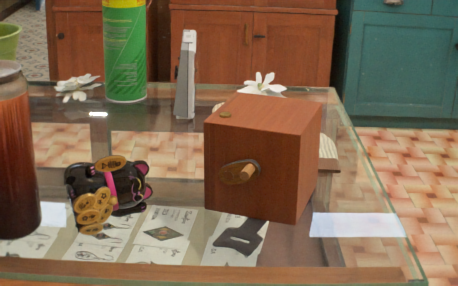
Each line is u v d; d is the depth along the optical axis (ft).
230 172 1.988
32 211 1.865
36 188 1.876
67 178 1.868
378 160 9.106
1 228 1.819
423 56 9.647
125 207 1.960
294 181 1.944
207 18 9.466
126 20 2.885
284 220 2.010
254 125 1.951
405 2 9.287
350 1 9.412
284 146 1.911
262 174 1.976
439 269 6.499
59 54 9.459
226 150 1.990
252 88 3.126
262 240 1.931
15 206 1.807
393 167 8.891
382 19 9.402
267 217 2.029
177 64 9.764
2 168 1.743
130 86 3.023
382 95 9.919
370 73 9.767
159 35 10.973
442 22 9.412
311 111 2.072
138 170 1.946
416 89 9.876
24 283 1.733
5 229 1.822
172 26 9.513
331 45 9.644
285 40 9.616
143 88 3.086
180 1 9.354
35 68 12.905
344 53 9.865
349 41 9.567
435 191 8.213
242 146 1.964
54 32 10.887
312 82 9.915
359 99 9.965
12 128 1.719
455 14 9.355
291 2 9.366
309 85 9.926
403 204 7.865
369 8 9.332
